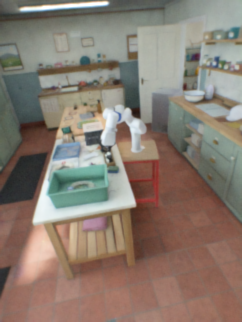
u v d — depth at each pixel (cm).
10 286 171.9
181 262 178.8
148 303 152.8
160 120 409.1
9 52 436.6
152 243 198.0
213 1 283.5
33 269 183.6
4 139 350.9
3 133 350.6
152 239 202.0
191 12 343.8
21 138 427.2
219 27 279.9
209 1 292.1
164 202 246.1
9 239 215.2
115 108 158.6
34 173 325.6
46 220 128.7
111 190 149.1
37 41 436.6
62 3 316.5
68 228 222.4
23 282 174.0
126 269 177.2
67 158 192.7
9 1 301.2
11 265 188.6
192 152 299.2
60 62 465.3
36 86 481.4
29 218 239.9
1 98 363.3
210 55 310.7
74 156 192.6
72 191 128.4
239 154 187.7
